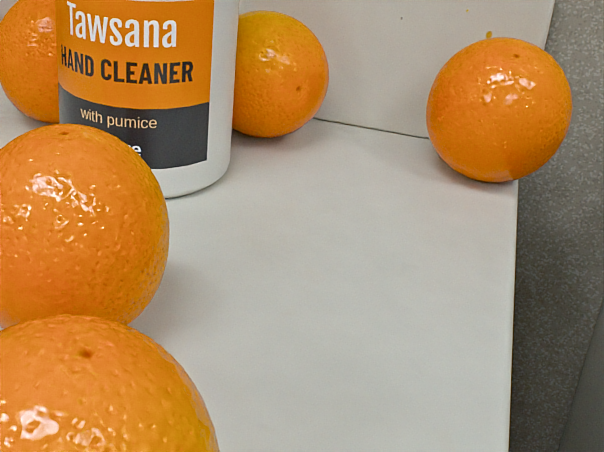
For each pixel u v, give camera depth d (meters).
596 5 0.450
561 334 0.532
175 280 0.338
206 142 0.399
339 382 0.283
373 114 0.500
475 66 0.406
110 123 0.382
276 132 0.456
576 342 0.531
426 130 0.491
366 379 0.286
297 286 0.338
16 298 0.259
